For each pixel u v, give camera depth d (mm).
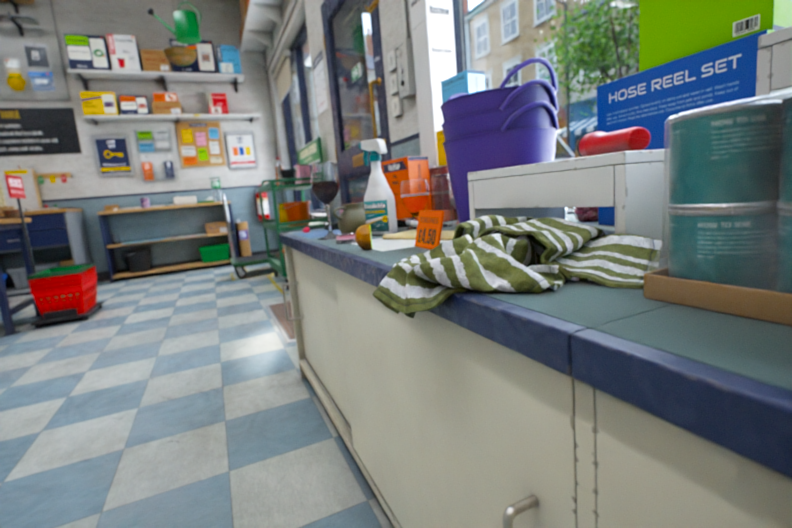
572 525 360
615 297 392
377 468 882
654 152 515
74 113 4632
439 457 589
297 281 1594
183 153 5094
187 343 2290
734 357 250
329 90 3100
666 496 272
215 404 1545
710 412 226
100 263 4875
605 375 286
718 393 221
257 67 5344
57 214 4190
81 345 2430
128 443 1332
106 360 2133
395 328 674
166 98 4798
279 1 3972
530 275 429
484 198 721
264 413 1445
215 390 1664
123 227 4931
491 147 1002
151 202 5021
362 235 863
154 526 967
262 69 5371
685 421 239
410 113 1987
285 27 4092
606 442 311
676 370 241
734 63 675
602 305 371
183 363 1993
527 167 624
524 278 430
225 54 4948
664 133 798
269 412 1449
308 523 935
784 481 210
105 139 4761
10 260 4538
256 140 5430
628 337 294
